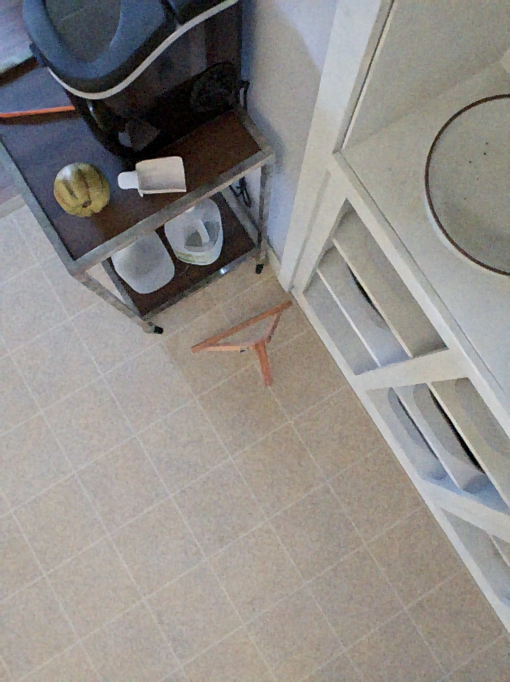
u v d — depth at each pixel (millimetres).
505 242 661
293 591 1415
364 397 1482
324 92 612
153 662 1381
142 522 1438
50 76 891
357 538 1439
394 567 1428
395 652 1394
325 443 1479
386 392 1369
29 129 875
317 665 1386
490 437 842
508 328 655
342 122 617
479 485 1124
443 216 663
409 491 1461
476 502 1009
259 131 874
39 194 857
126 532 1433
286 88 749
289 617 1404
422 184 621
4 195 1585
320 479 1463
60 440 1470
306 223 969
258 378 1506
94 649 1384
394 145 693
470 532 1316
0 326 1520
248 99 930
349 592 1416
